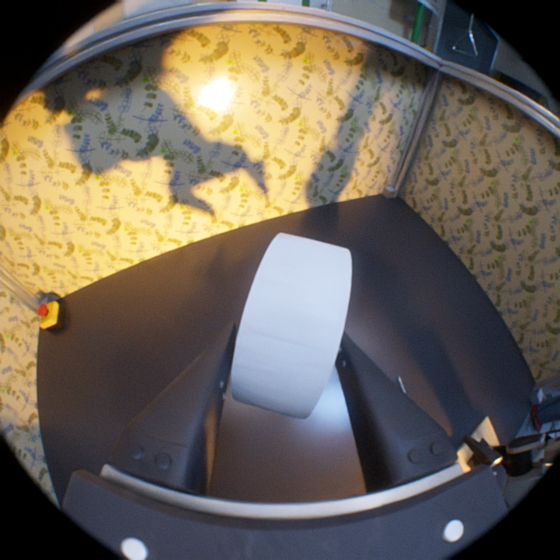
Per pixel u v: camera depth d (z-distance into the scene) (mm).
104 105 213
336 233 626
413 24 489
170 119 309
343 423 348
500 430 284
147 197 416
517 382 350
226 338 92
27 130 133
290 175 553
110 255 472
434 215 650
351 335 453
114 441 279
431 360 416
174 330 441
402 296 512
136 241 489
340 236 620
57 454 205
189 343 427
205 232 585
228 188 507
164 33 160
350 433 336
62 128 189
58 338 383
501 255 441
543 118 151
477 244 518
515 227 370
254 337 87
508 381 357
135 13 218
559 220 228
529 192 293
